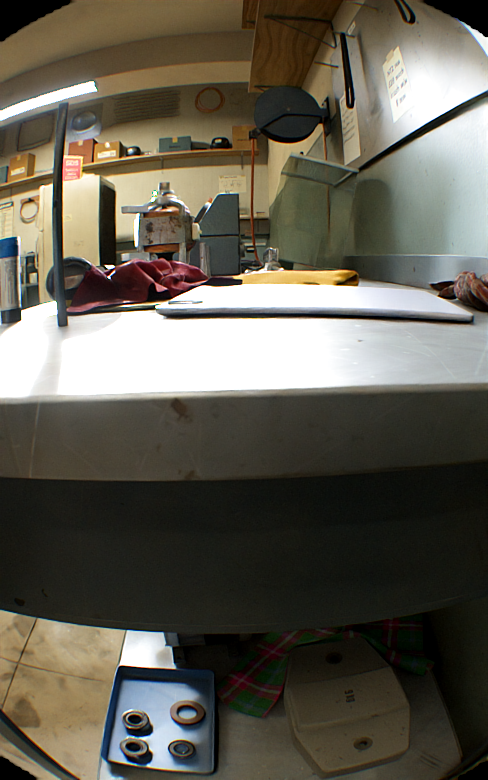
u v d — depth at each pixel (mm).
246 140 4343
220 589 295
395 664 708
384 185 1081
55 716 716
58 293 339
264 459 162
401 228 1008
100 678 885
